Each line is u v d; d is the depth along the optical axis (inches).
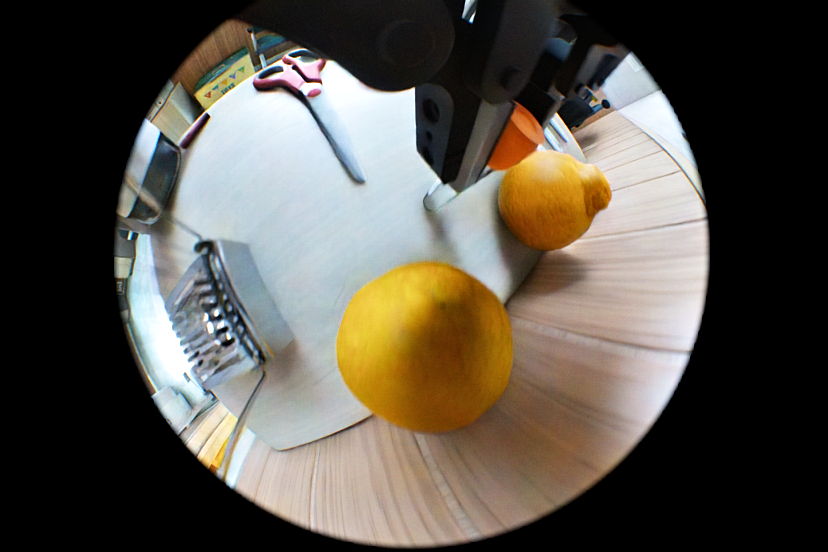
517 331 3.82
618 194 3.81
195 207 2.53
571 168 2.49
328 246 3.66
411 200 4.21
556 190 2.69
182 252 2.29
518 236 4.01
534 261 5.16
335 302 3.61
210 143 2.59
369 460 2.14
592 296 2.69
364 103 4.08
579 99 9.14
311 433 2.92
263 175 3.29
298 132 3.56
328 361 3.42
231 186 2.99
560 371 2.04
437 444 2.14
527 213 3.30
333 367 3.44
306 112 3.62
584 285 3.14
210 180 2.72
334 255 3.68
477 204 4.69
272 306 3.04
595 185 2.16
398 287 2.05
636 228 2.30
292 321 3.30
